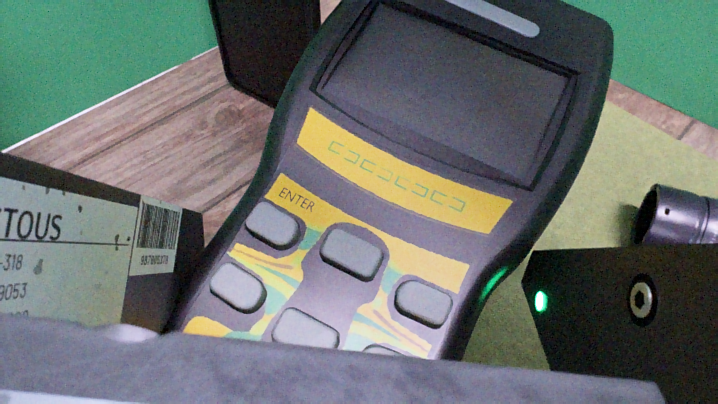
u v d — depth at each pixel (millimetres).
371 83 143
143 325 99
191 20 316
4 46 248
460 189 127
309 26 241
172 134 288
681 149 284
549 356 114
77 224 71
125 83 307
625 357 84
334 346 110
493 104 141
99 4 270
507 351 208
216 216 252
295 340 110
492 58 146
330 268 119
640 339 80
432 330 114
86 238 73
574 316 104
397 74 144
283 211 125
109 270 82
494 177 131
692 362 68
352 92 142
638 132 292
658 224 217
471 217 125
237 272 116
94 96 297
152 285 101
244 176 269
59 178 66
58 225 66
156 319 106
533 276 129
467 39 149
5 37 247
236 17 269
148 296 100
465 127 138
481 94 142
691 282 70
